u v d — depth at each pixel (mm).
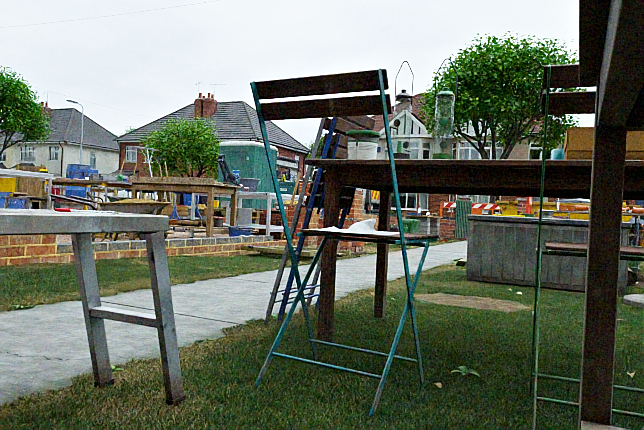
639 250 1405
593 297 848
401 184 1968
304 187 2309
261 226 8164
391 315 2750
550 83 1223
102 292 3015
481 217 4329
